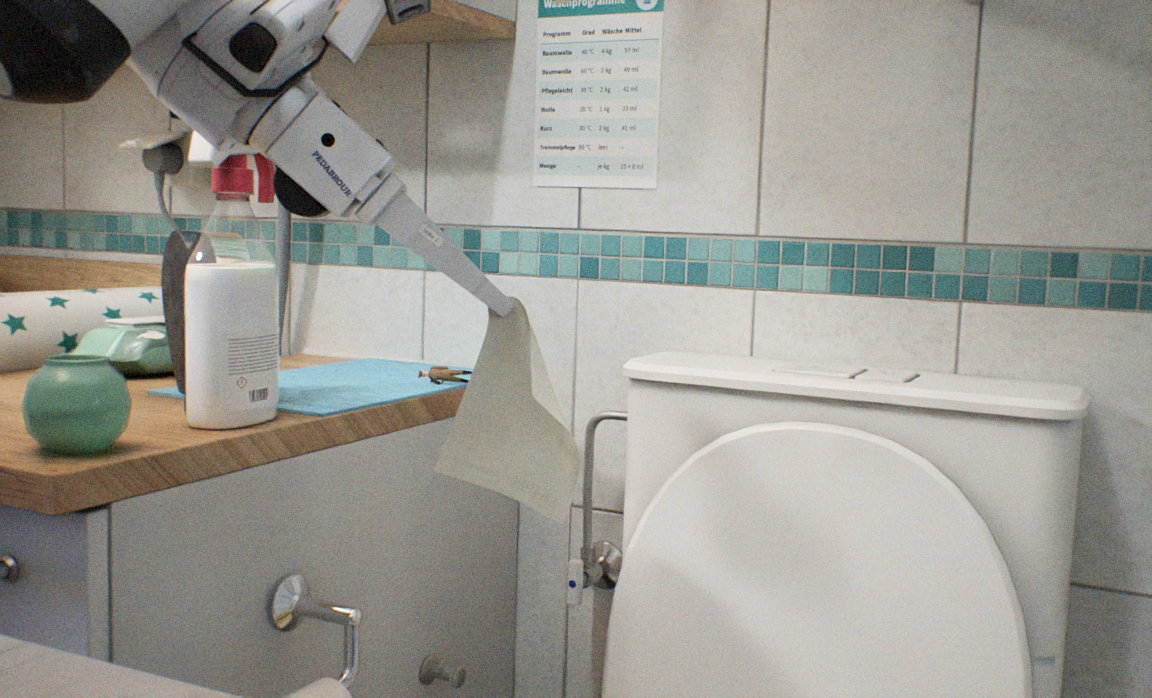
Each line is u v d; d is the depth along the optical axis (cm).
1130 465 101.1
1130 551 101.7
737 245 115.6
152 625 81.8
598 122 121.1
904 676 94.3
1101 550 102.7
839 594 96.7
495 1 120.3
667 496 103.6
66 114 156.7
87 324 125.5
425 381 118.4
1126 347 100.5
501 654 128.3
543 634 129.5
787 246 113.3
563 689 129.1
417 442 110.1
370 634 105.6
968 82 104.5
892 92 107.6
